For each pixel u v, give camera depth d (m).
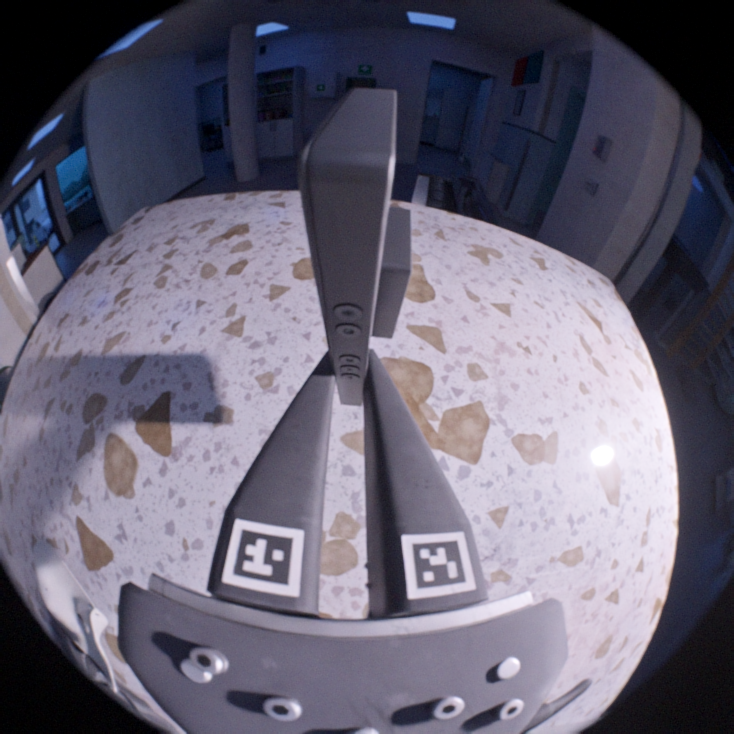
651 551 0.134
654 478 0.191
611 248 0.823
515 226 2.536
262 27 0.845
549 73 0.863
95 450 0.167
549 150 1.741
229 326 0.263
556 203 1.244
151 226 0.413
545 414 0.236
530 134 1.677
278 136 2.982
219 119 4.817
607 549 0.153
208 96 3.903
